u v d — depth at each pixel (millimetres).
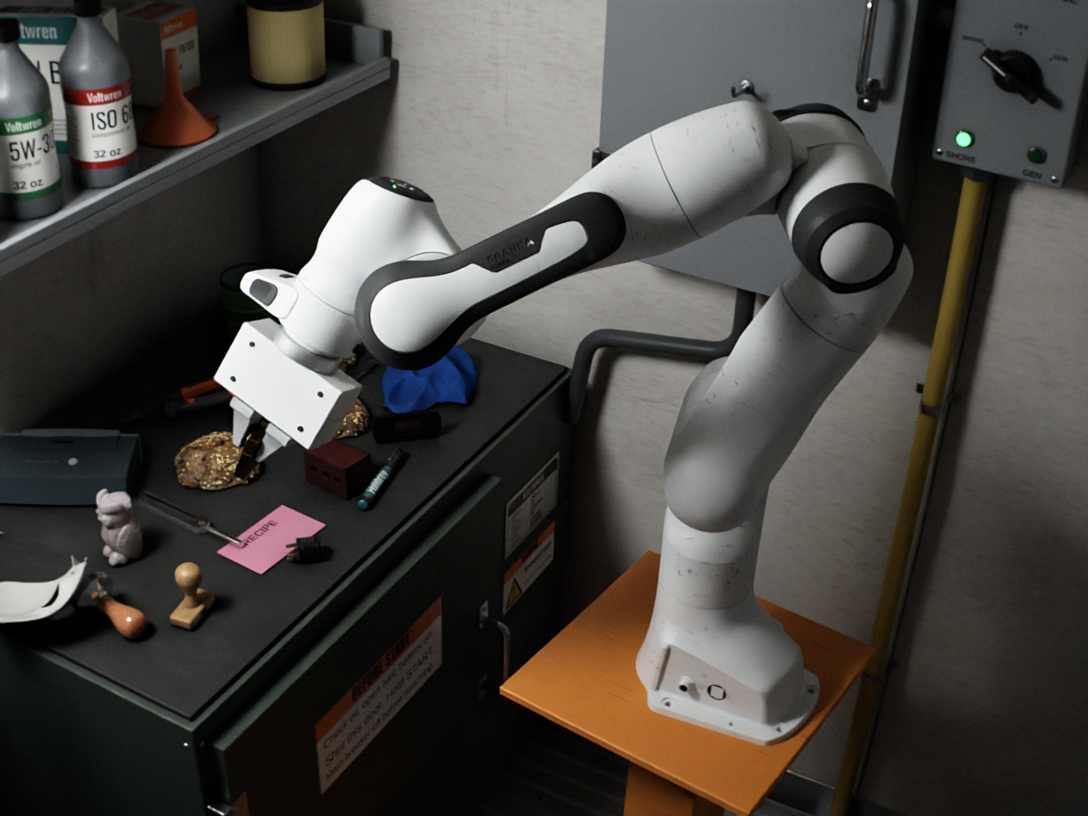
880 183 1262
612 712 1644
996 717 2165
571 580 2480
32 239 1573
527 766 2550
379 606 1802
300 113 1963
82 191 1710
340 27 2127
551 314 2232
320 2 1998
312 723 1728
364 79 2080
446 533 1918
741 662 1600
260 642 1652
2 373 1983
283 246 2449
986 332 1881
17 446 1891
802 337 1389
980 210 1761
